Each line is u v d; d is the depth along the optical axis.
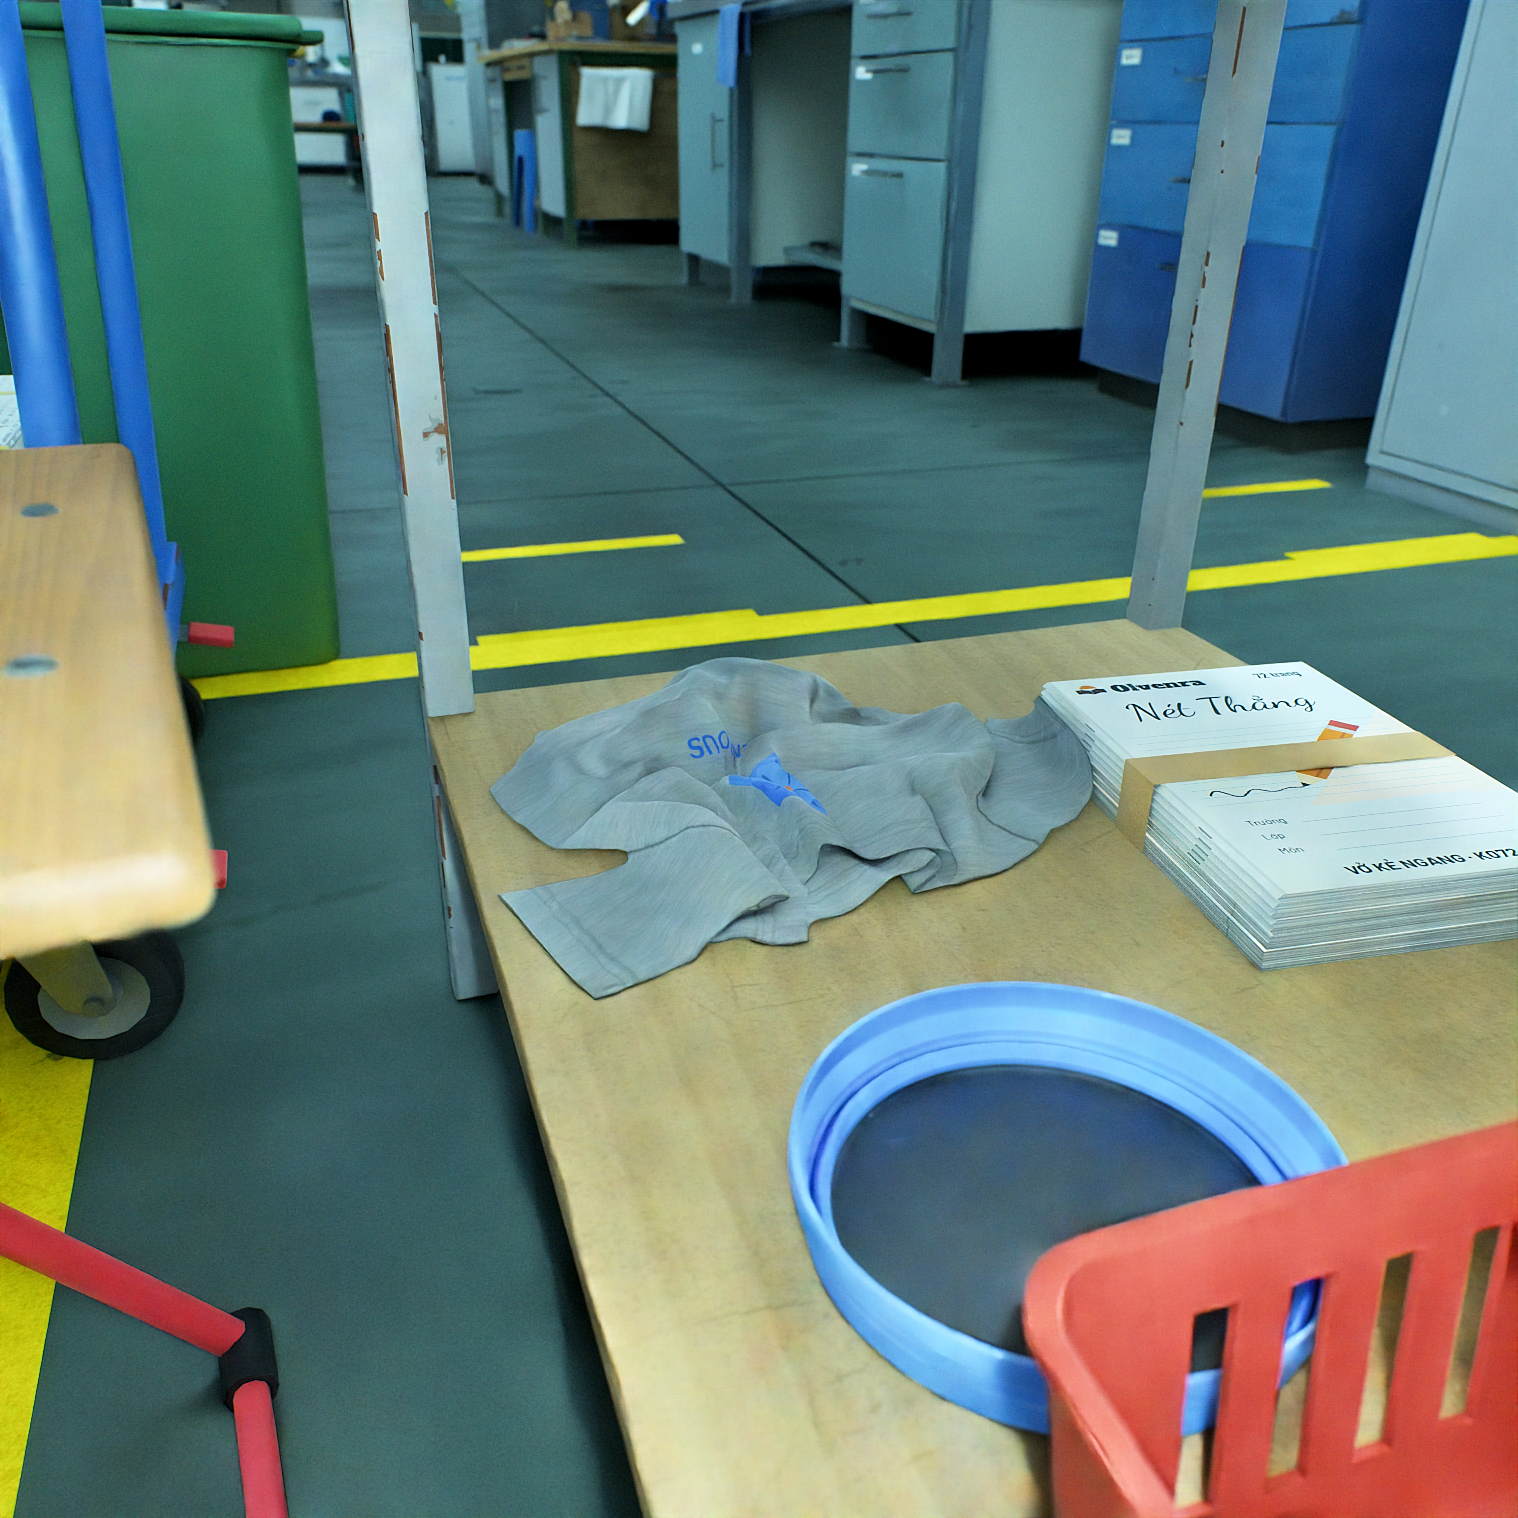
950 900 0.630
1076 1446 0.260
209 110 1.188
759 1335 0.404
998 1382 0.363
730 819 0.686
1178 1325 0.294
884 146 3.124
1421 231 2.052
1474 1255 0.438
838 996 0.560
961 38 2.765
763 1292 0.419
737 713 0.746
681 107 4.555
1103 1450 0.239
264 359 1.293
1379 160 2.248
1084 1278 0.278
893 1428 0.377
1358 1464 0.333
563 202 5.975
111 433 1.277
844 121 4.249
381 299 0.708
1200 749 0.695
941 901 0.629
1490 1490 0.355
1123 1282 0.283
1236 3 0.805
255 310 1.271
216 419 1.303
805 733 0.731
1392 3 2.138
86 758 0.240
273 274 1.263
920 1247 0.431
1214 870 0.610
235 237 1.238
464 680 0.811
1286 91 2.290
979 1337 0.401
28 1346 0.654
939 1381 0.380
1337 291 2.328
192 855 0.214
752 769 0.714
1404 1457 0.338
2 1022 0.881
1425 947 0.597
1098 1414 0.245
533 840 0.677
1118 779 0.693
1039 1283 0.272
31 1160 0.767
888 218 3.152
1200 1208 0.292
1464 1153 0.309
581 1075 0.511
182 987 0.846
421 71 12.232
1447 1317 0.325
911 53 3.263
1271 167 2.344
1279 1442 0.375
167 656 0.293
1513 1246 0.324
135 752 0.243
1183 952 0.593
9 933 0.204
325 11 11.821
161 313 1.246
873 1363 0.396
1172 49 2.554
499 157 7.391
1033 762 0.762
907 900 0.629
